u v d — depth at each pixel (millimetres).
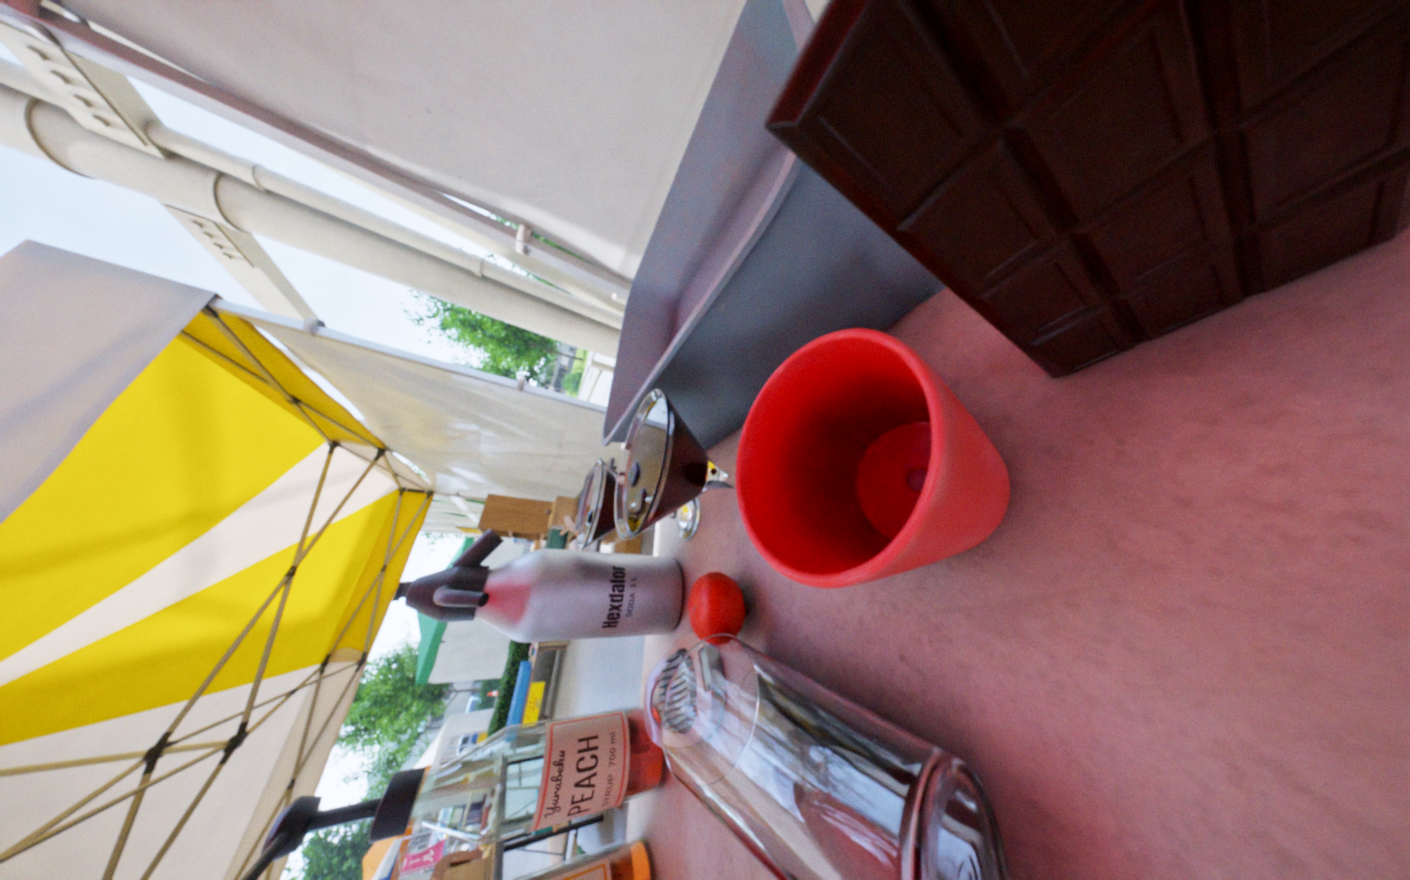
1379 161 70
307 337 1084
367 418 1662
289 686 2365
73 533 1159
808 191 139
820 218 148
